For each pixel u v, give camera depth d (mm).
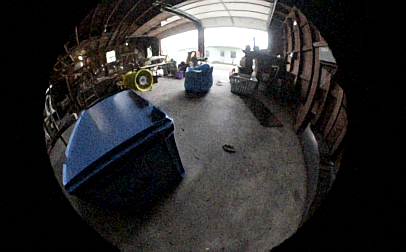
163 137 190
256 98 1128
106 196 102
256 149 473
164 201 269
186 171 396
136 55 4830
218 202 268
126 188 158
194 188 327
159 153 218
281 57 825
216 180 354
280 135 538
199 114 795
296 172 265
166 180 299
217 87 1460
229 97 1110
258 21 1381
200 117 759
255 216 173
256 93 1313
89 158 94
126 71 2099
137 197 201
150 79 1324
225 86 1528
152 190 254
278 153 416
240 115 776
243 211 212
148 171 208
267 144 491
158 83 1861
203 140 559
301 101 999
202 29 2826
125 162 135
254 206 217
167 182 311
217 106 911
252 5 677
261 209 192
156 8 1877
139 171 182
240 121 705
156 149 204
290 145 441
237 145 513
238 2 760
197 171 396
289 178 259
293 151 392
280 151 424
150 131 172
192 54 2805
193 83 1123
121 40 3113
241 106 916
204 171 395
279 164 354
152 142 182
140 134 156
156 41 4380
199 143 540
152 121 200
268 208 181
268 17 881
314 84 255
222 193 300
